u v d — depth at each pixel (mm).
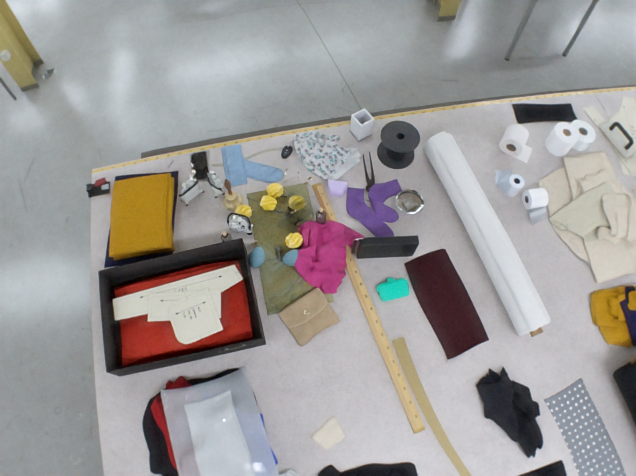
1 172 2878
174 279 1564
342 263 1621
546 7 3644
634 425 1395
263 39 3376
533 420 1370
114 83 3200
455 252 1673
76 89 3186
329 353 1518
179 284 1544
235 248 1630
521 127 1804
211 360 1503
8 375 2304
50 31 3495
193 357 1447
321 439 1399
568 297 1599
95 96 3150
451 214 1739
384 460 1374
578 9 3663
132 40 3398
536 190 1707
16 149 2960
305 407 1443
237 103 3102
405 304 1590
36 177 2857
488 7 3598
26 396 2260
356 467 1365
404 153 1806
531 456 1368
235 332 1497
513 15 3567
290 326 1532
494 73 3258
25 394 2264
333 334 1545
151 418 1414
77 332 2424
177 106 3095
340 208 1746
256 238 1689
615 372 1428
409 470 1355
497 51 3363
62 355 2366
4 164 2907
